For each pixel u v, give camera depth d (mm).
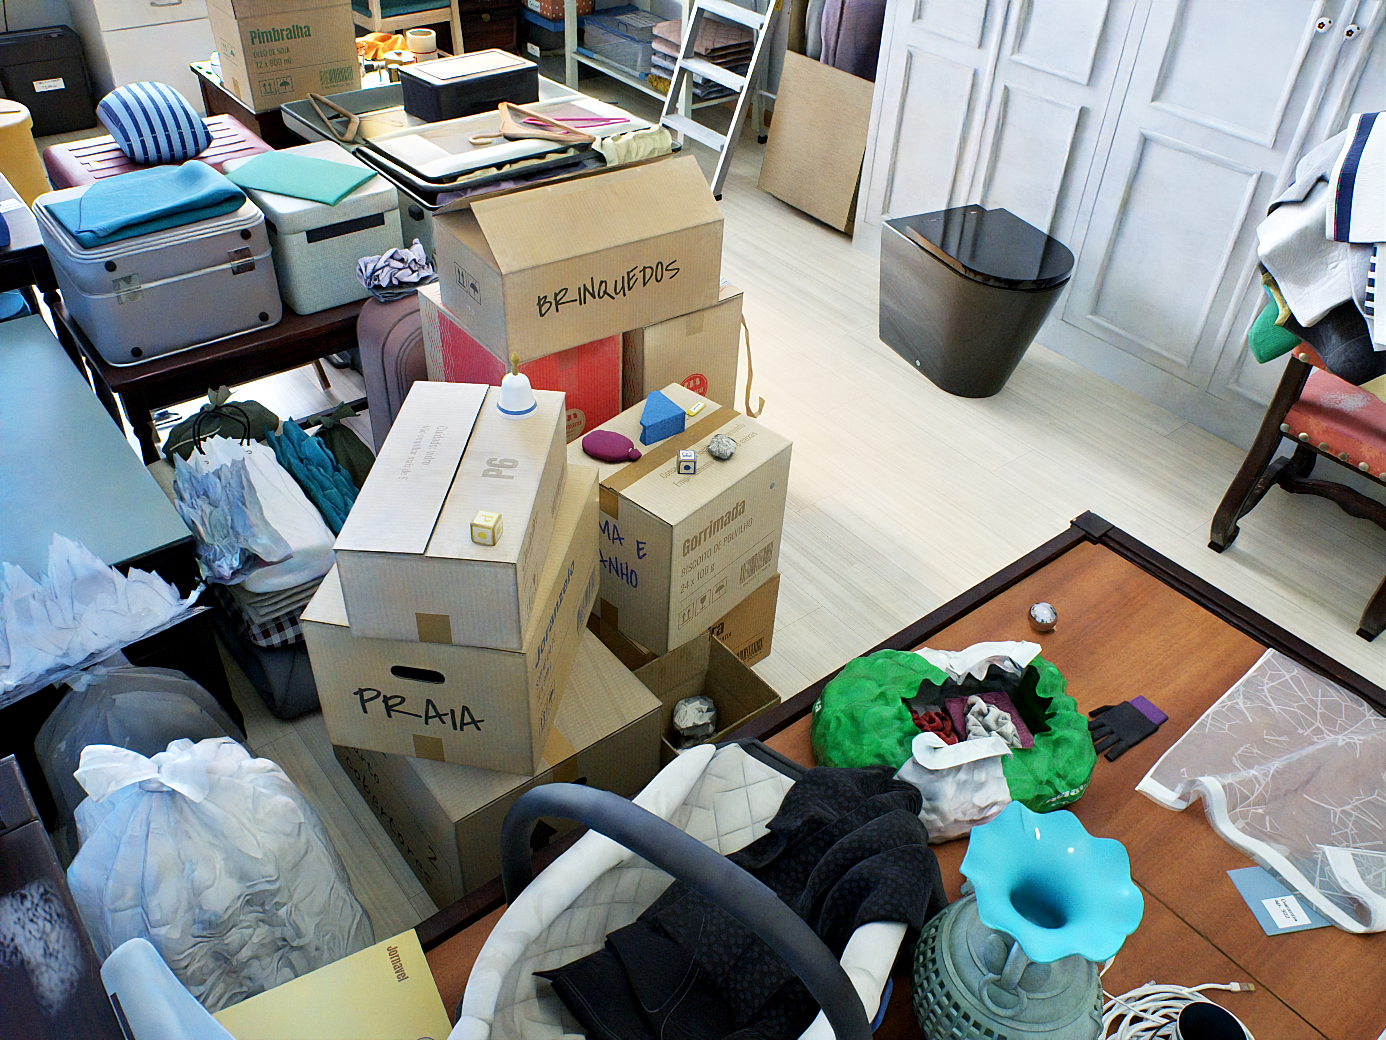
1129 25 3107
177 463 2062
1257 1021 1595
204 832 1548
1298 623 2721
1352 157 2223
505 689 1647
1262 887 1767
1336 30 2699
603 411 2388
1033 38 3349
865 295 3962
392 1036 1383
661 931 1476
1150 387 3469
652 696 1910
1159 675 2124
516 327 2098
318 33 3266
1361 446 2545
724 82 4396
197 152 2786
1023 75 3421
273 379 3358
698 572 2118
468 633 1581
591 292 2157
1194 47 2987
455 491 1606
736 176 4761
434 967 1601
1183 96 3058
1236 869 1793
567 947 1455
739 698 2193
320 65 3317
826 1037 1256
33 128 4706
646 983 1430
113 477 2063
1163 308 3336
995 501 3050
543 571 1730
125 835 1506
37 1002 906
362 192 2578
